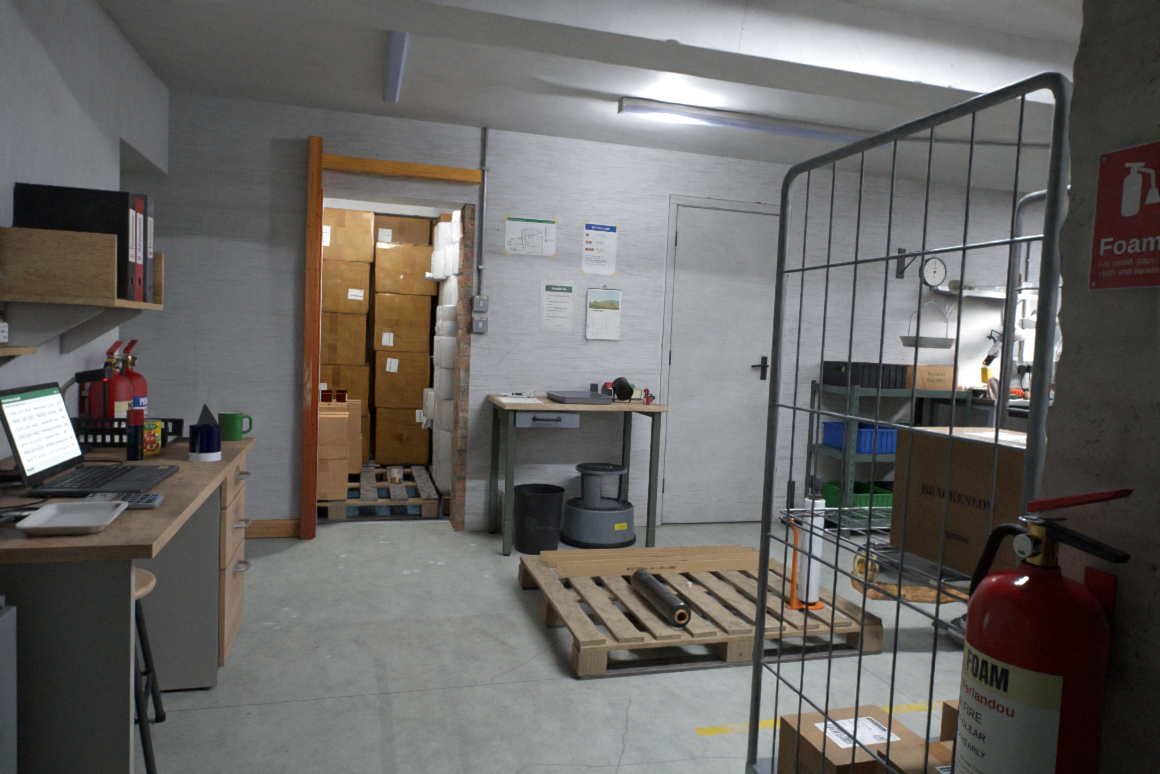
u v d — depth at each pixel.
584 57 2.501
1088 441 0.946
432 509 4.561
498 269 4.300
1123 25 0.918
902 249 5.026
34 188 2.142
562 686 2.474
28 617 1.339
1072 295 0.973
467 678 2.501
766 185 4.723
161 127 3.664
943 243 5.118
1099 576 0.921
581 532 4.104
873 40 2.537
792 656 2.756
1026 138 3.961
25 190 2.136
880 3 2.496
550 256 4.377
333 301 5.476
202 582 2.315
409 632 2.861
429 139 4.143
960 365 5.230
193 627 2.317
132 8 2.800
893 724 1.675
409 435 5.637
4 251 2.035
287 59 3.265
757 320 4.790
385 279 5.503
